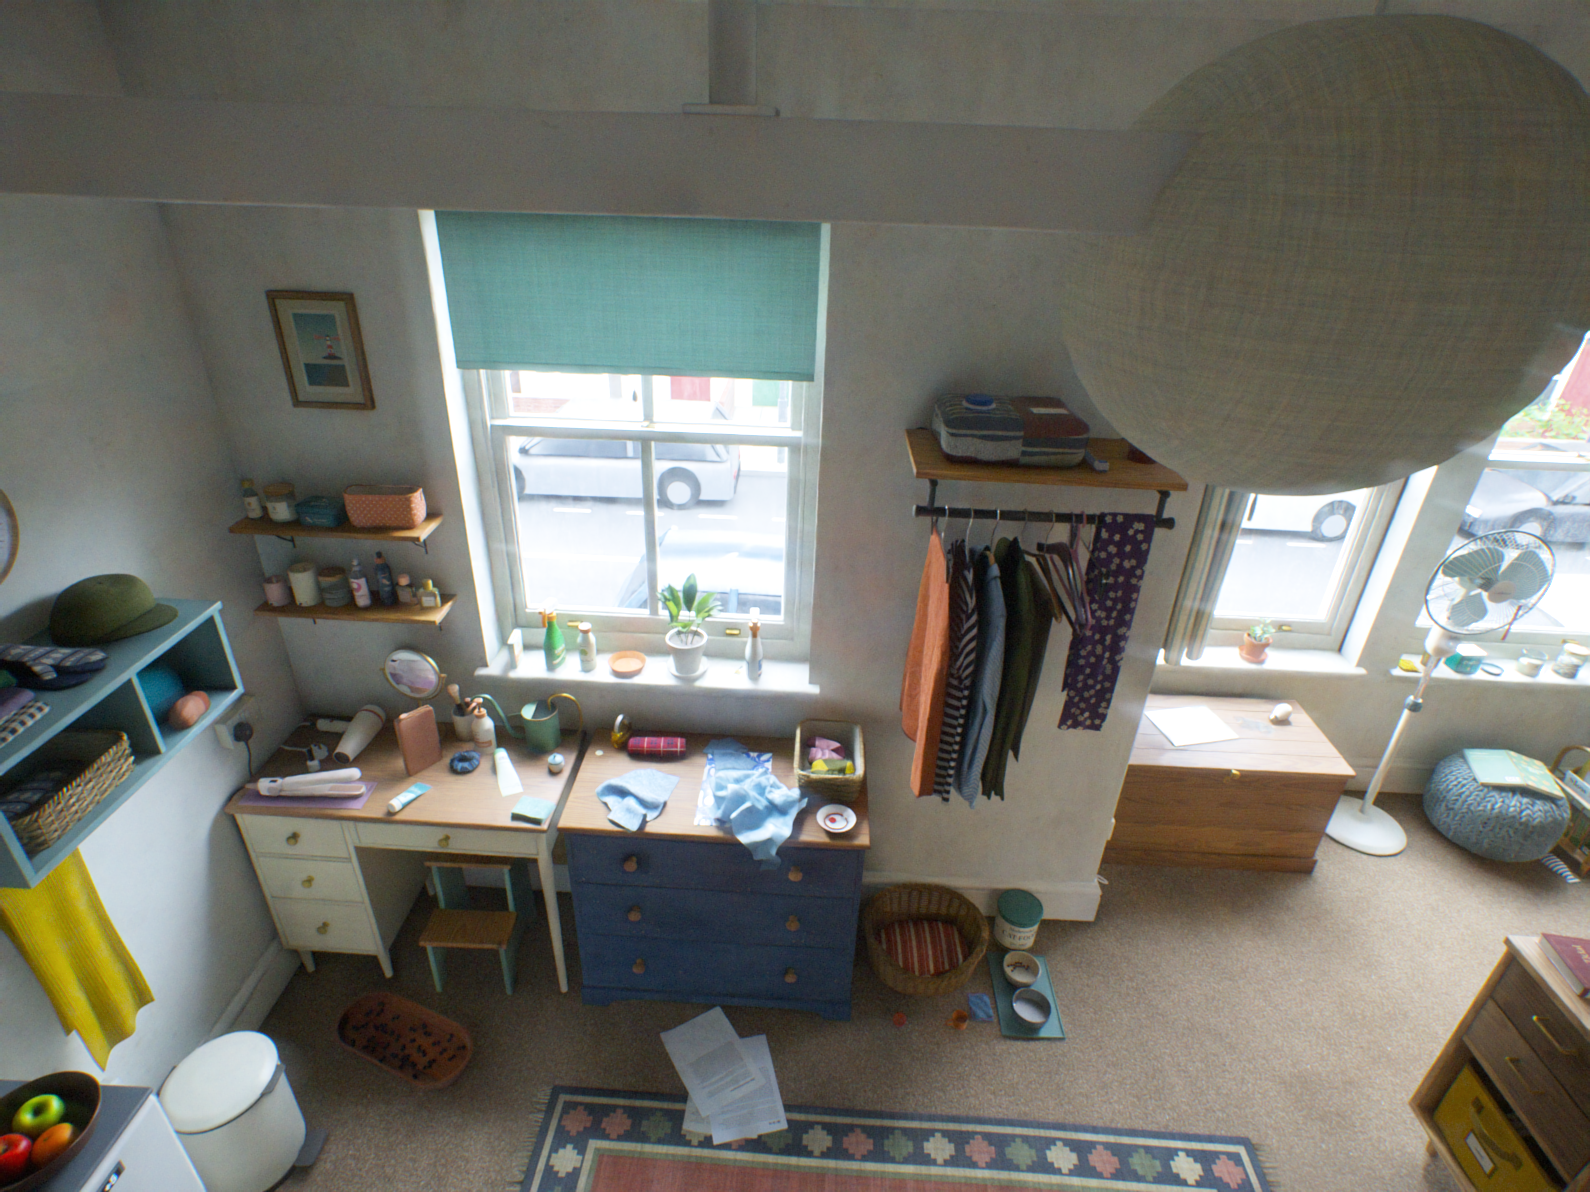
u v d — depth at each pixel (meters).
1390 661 3.406
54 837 1.565
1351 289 0.485
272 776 2.477
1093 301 0.606
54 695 1.600
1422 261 0.470
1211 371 0.546
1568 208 0.468
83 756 1.761
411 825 2.375
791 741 2.685
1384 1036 2.653
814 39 1.836
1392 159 0.469
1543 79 0.479
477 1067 2.488
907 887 2.939
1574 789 3.313
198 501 2.248
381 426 2.303
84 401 1.882
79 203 1.848
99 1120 1.510
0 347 1.686
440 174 0.560
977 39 1.821
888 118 1.901
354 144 0.554
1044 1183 2.242
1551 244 0.471
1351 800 3.579
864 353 2.151
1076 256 0.625
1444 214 0.464
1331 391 0.517
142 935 2.125
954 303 2.083
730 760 2.581
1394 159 0.468
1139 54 1.819
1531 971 1.980
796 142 0.541
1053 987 2.783
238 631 2.433
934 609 2.074
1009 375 2.158
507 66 1.888
